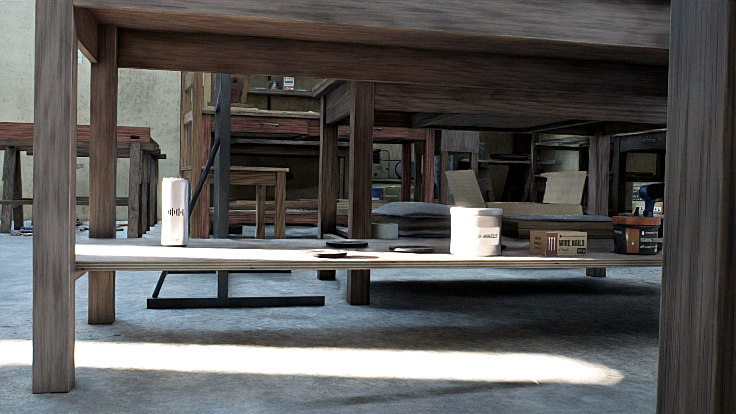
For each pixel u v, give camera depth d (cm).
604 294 251.5
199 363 143.1
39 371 119.8
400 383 131.5
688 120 34.4
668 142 35.9
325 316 198.2
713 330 32.3
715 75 32.6
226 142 208.0
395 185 689.6
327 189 274.0
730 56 31.9
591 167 304.5
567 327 189.0
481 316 203.1
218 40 189.1
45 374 120.1
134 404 115.5
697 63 33.9
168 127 669.4
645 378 138.1
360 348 159.6
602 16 142.6
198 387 126.1
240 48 190.5
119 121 659.0
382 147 718.6
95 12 166.5
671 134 35.6
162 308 205.3
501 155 673.6
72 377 124.2
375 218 472.9
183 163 330.2
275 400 119.5
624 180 504.1
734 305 32.2
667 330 35.5
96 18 172.6
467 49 202.3
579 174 349.2
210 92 519.7
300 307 212.1
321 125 275.4
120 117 659.1
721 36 32.3
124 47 183.6
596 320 200.1
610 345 167.6
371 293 243.2
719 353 32.0
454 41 191.7
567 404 120.4
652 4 145.2
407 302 225.5
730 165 32.0
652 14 145.2
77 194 652.3
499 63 208.0
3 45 633.8
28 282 251.6
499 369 143.2
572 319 201.0
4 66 634.6
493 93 228.3
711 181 32.7
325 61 196.0
